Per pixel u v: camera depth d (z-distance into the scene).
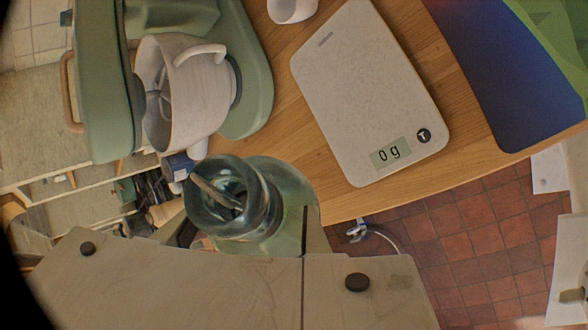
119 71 0.355
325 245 0.108
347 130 0.424
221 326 0.053
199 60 0.419
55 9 0.409
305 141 0.506
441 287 1.405
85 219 1.346
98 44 0.337
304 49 0.443
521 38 0.269
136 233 1.340
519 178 1.078
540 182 1.007
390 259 0.078
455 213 1.299
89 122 0.307
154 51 0.490
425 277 1.461
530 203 1.056
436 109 0.338
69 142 0.525
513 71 0.283
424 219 1.411
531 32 0.259
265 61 0.507
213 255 0.077
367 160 0.413
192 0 0.491
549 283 1.002
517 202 1.096
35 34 0.414
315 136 0.490
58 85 0.538
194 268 0.071
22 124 0.434
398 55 0.353
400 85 0.360
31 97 0.469
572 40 0.230
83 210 1.358
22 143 0.423
